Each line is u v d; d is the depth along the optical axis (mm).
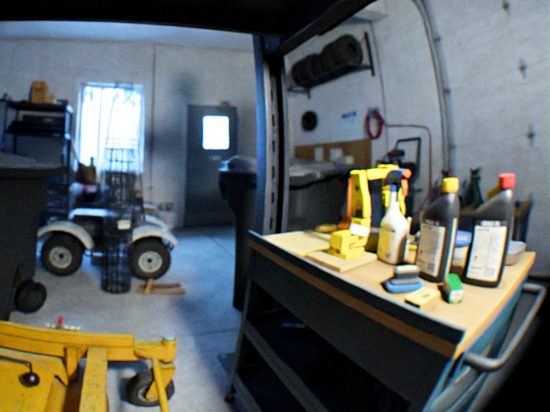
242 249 1763
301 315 574
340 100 3524
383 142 2625
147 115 4692
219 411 727
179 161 4585
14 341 847
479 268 225
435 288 297
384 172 643
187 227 4370
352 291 415
